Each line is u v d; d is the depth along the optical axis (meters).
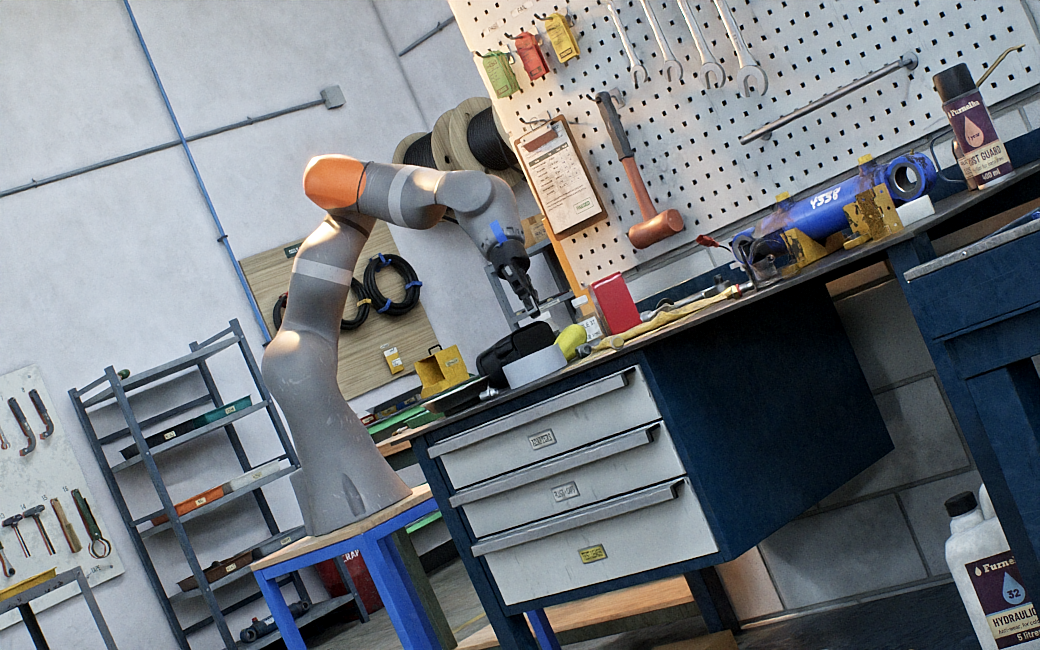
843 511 3.428
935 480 3.256
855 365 3.163
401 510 3.597
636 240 3.466
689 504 2.828
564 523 3.003
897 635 3.038
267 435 8.652
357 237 3.787
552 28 3.505
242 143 9.086
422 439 3.264
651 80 3.450
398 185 3.634
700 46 3.253
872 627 3.174
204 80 9.042
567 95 3.586
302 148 9.340
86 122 8.487
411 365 9.362
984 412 2.175
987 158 2.631
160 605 7.970
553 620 4.568
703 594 3.640
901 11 3.008
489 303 9.890
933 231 2.997
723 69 3.239
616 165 3.550
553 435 3.002
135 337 8.318
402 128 9.854
